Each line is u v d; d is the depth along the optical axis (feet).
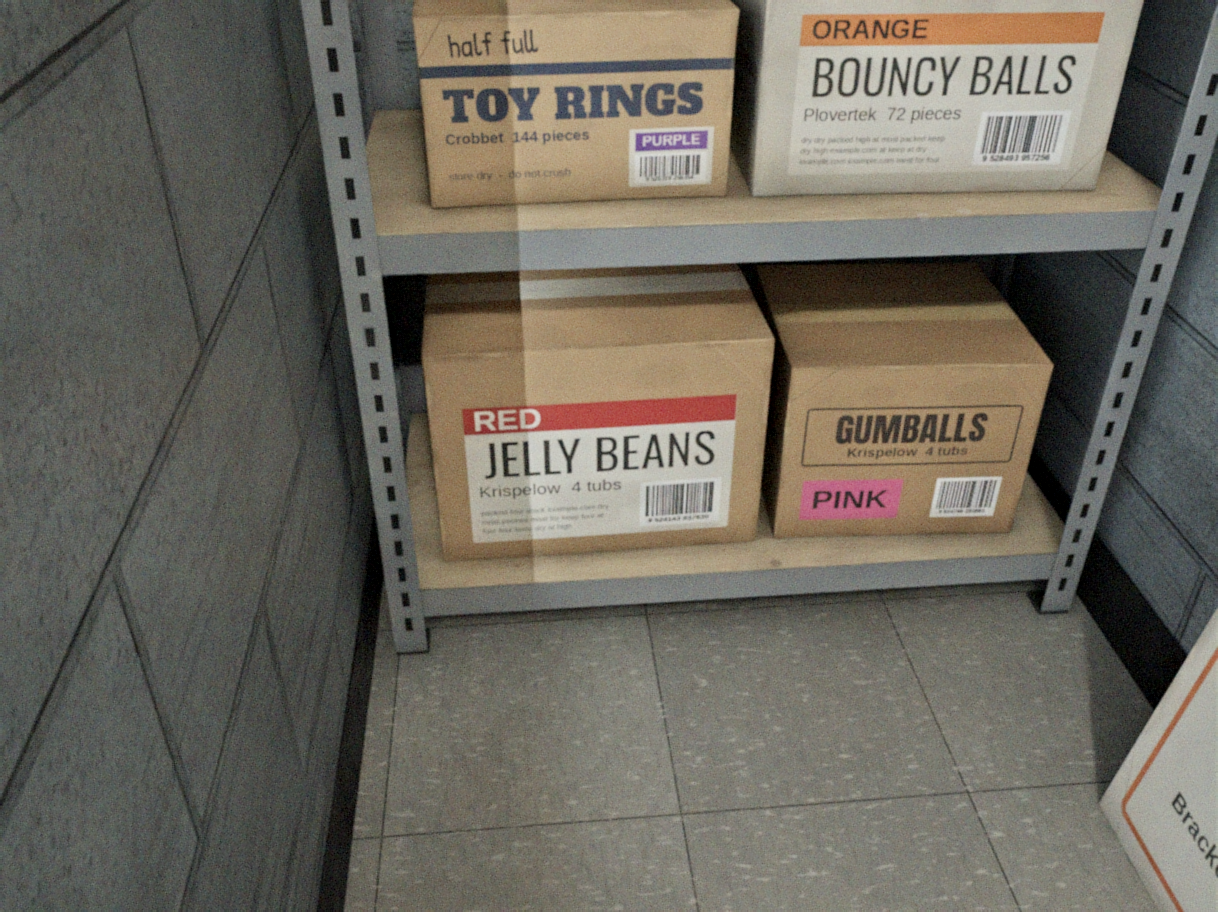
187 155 2.200
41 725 1.430
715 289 4.262
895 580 4.394
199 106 2.302
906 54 3.432
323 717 3.306
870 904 3.457
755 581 4.327
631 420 4.045
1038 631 4.490
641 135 3.515
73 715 1.530
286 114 3.199
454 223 3.465
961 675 4.283
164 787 1.884
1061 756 3.952
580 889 3.497
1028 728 4.060
